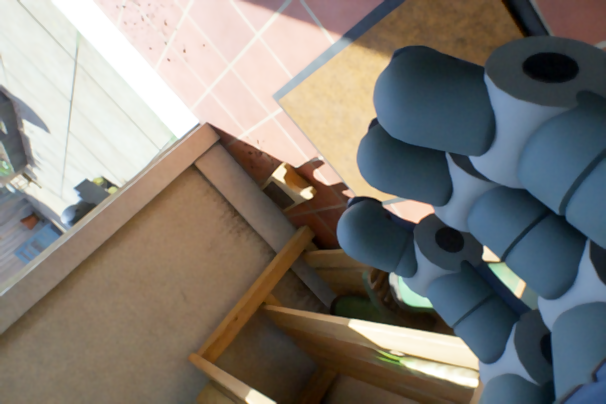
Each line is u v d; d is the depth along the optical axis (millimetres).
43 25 1430
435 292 132
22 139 3365
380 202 150
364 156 124
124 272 1059
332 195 1069
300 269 1328
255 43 835
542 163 77
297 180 1084
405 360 727
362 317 1124
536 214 100
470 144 89
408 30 599
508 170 90
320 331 981
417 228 137
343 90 765
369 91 728
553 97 75
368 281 953
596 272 88
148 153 1706
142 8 988
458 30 554
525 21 505
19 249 8008
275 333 1264
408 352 738
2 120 2722
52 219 7360
